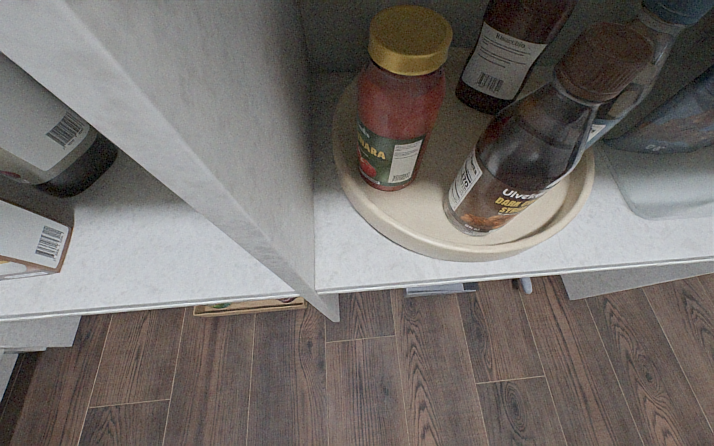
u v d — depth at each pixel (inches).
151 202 13.02
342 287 11.81
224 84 3.99
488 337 27.47
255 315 27.55
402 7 7.60
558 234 13.09
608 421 24.94
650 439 24.50
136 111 2.45
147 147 2.87
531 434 24.33
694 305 29.50
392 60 7.04
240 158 4.40
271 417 24.17
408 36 7.14
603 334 27.97
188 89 3.03
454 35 15.65
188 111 3.00
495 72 12.61
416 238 10.52
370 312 28.04
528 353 27.00
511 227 12.01
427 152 13.51
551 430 24.51
